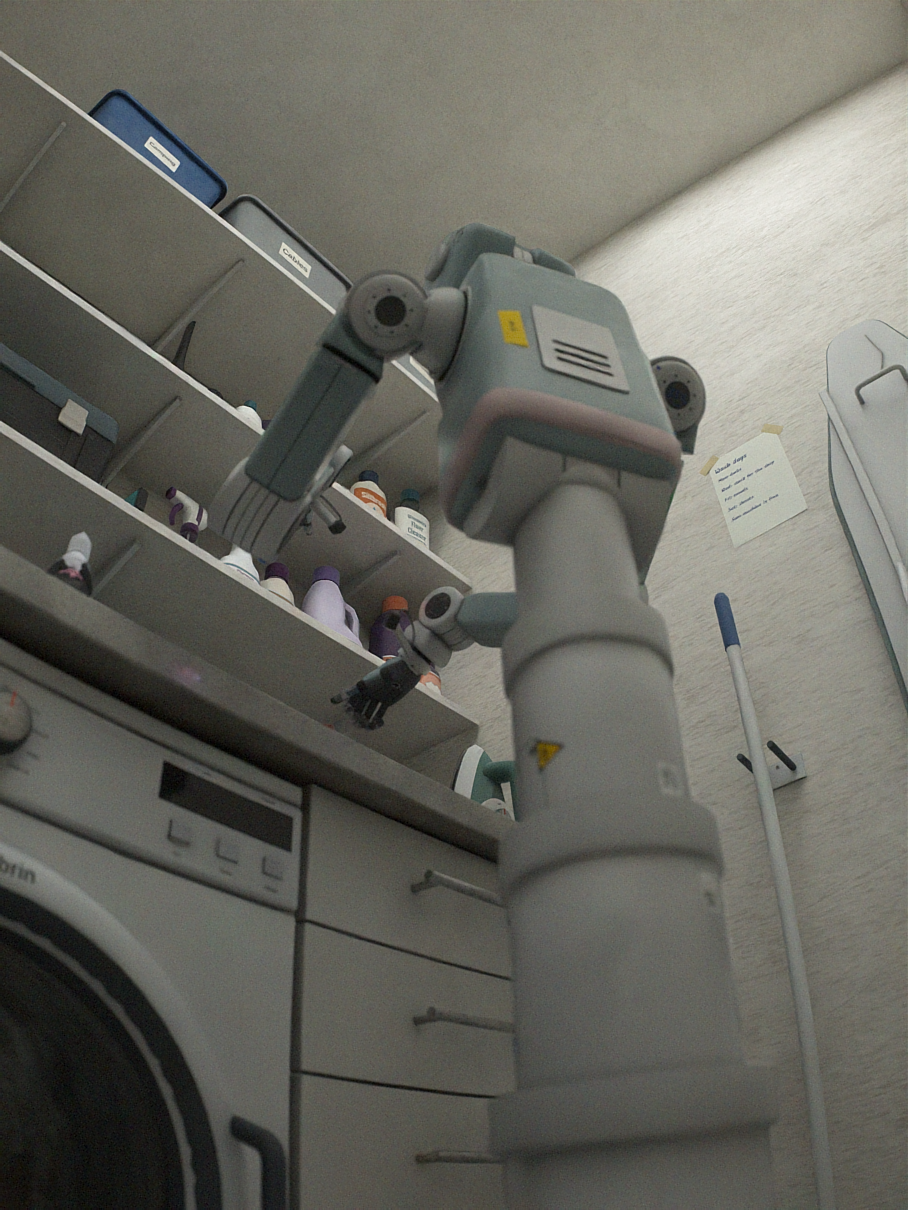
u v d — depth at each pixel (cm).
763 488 150.7
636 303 199.9
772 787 124.0
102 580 129.1
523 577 64.4
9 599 62.8
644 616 58.6
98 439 127.4
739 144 198.0
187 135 191.9
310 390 80.8
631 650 56.6
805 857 115.7
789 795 122.1
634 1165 36.0
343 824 86.5
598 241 222.9
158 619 141.7
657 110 191.6
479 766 140.2
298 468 82.2
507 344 71.1
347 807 88.0
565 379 70.5
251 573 152.6
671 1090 37.5
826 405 140.1
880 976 100.0
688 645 147.2
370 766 87.5
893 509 124.1
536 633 58.3
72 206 150.7
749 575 144.9
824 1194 81.6
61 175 144.8
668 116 192.8
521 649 58.9
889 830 108.8
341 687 158.7
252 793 78.6
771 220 180.9
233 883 72.4
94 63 172.2
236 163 199.9
